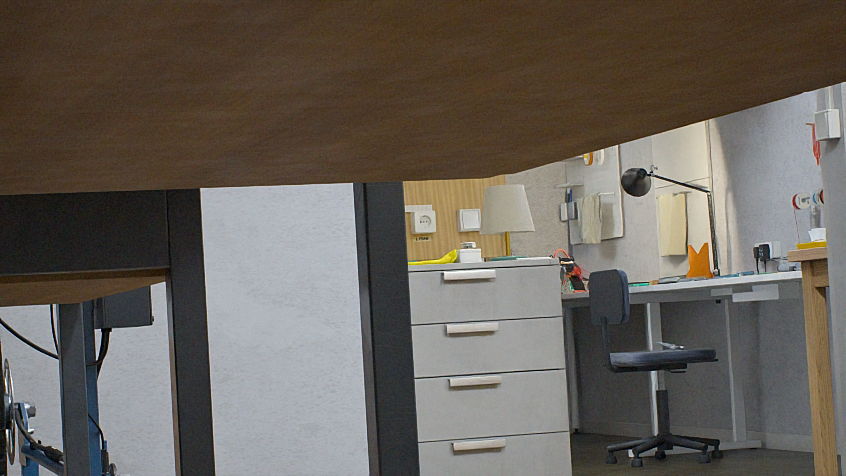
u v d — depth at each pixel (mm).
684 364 8241
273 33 681
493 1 641
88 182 1241
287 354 4345
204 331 1687
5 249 1643
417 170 1294
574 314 10862
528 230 6151
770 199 8613
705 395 9329
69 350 2475
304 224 4374
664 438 8245
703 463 8057
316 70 782
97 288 1938
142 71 756
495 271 5876
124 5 608
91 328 2613
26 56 701
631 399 10184
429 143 1113
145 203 1679
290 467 4332
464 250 5960
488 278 5868
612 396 10427
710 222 8998
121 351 4239
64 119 897
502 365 5865
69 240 1659
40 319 4194
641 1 658
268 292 4341
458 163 1258
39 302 2341
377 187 1610
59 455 2733
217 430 4290
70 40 671
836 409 8130
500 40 729
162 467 4250
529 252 10807
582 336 10801
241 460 4301
